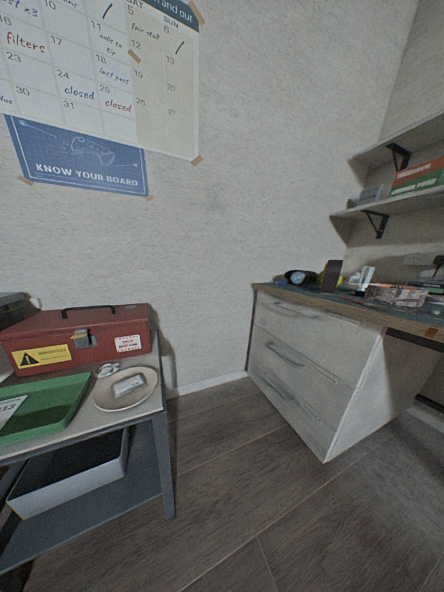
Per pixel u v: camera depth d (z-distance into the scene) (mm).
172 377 789
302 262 863
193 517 438
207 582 350
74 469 424
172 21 418
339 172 764
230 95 514
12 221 428
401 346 428
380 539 410
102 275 543
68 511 355
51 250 475
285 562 376
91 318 425
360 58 629
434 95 627
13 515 348
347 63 616
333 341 450
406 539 411
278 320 647
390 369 455
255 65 513
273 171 645
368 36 613
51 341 369
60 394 325
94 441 490
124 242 536
